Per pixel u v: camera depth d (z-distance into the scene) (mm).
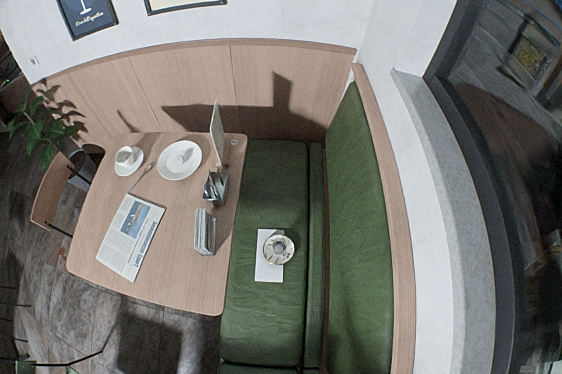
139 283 603
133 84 1044
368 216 612
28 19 450
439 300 301
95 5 575
